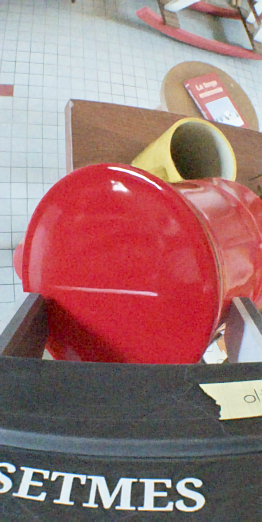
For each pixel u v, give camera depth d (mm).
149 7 1398
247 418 62
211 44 1444
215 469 54
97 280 131
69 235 136
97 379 73
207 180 200
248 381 71
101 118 407
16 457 56
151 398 68
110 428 61
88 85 1219
